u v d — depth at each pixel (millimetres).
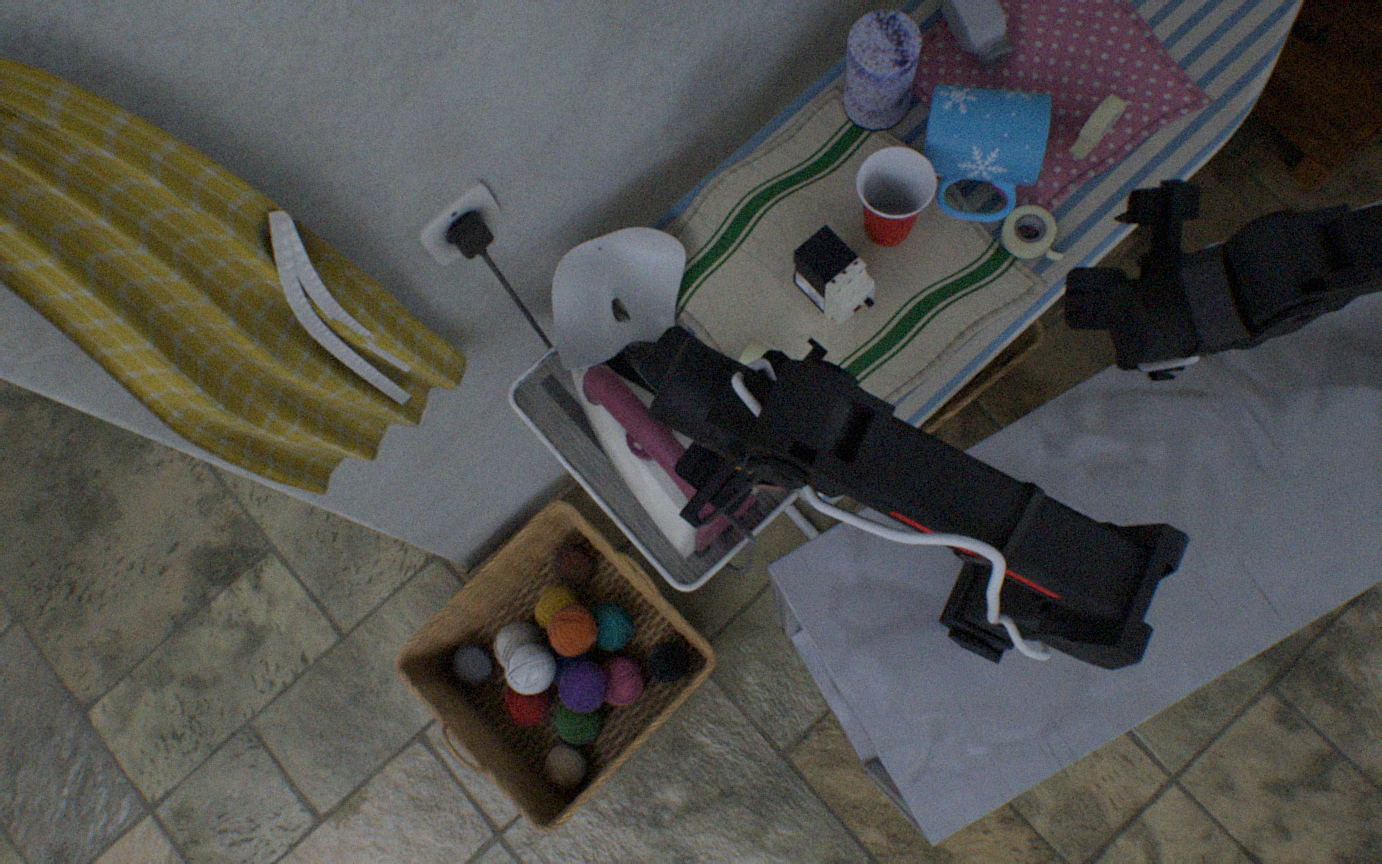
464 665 1955
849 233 1222
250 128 797
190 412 949
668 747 1961
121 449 2209
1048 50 1252
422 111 920
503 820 1960
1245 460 1126
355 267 944
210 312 835
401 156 946
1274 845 1824
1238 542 1107
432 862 1955
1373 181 2080
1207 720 1881
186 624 2108
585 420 1219
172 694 2077
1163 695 1080
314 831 1989
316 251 906
